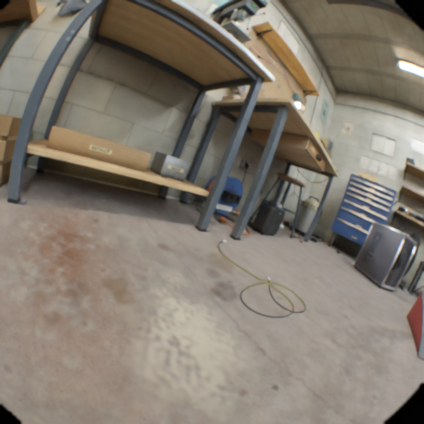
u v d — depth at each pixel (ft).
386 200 4.852
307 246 4.947
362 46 3.552
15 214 1.131
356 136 7.148
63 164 2.787
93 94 2.616
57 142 1.625
